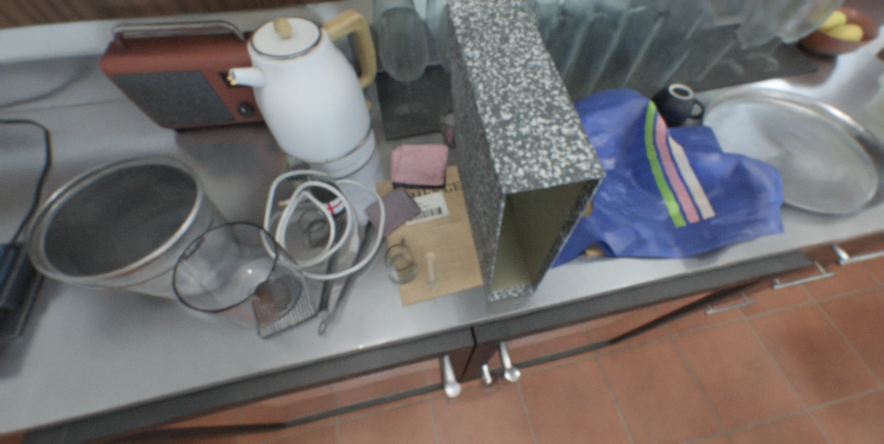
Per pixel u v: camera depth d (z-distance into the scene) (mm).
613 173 628
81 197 441
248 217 580
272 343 477
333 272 532
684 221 564
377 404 1105
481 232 417
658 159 579
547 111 271
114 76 552
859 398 1265
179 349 472
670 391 1262
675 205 584
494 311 504
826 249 757
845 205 607
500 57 304
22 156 638
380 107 713
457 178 623
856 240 741
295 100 481
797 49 841
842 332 1384
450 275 528
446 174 627
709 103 708
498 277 523
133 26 532
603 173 241
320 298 490
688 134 665
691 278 576
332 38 511
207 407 471
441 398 1240
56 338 478
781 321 1402
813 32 790
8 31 593
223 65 564
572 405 1234
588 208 594
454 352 536
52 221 416
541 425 1201
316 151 555
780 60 809
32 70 639
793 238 574
